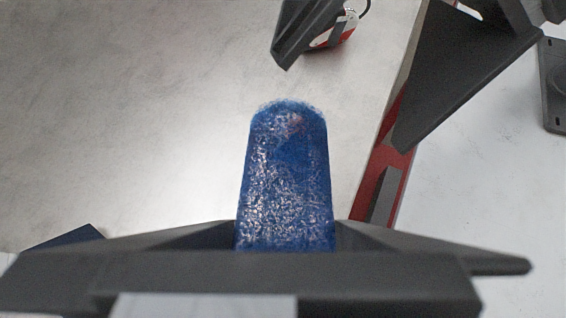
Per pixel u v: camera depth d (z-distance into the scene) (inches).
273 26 19.46
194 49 18.67
